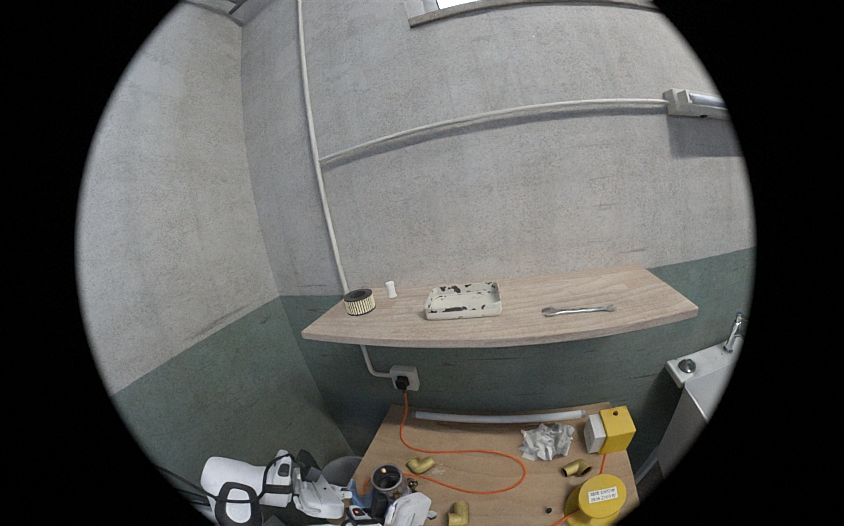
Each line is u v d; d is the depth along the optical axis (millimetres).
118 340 295
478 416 683
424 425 714
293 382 848
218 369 567
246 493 234
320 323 534
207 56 529
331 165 665
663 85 338
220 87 615
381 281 709
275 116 684
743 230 313
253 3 593
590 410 577
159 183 451
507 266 589
